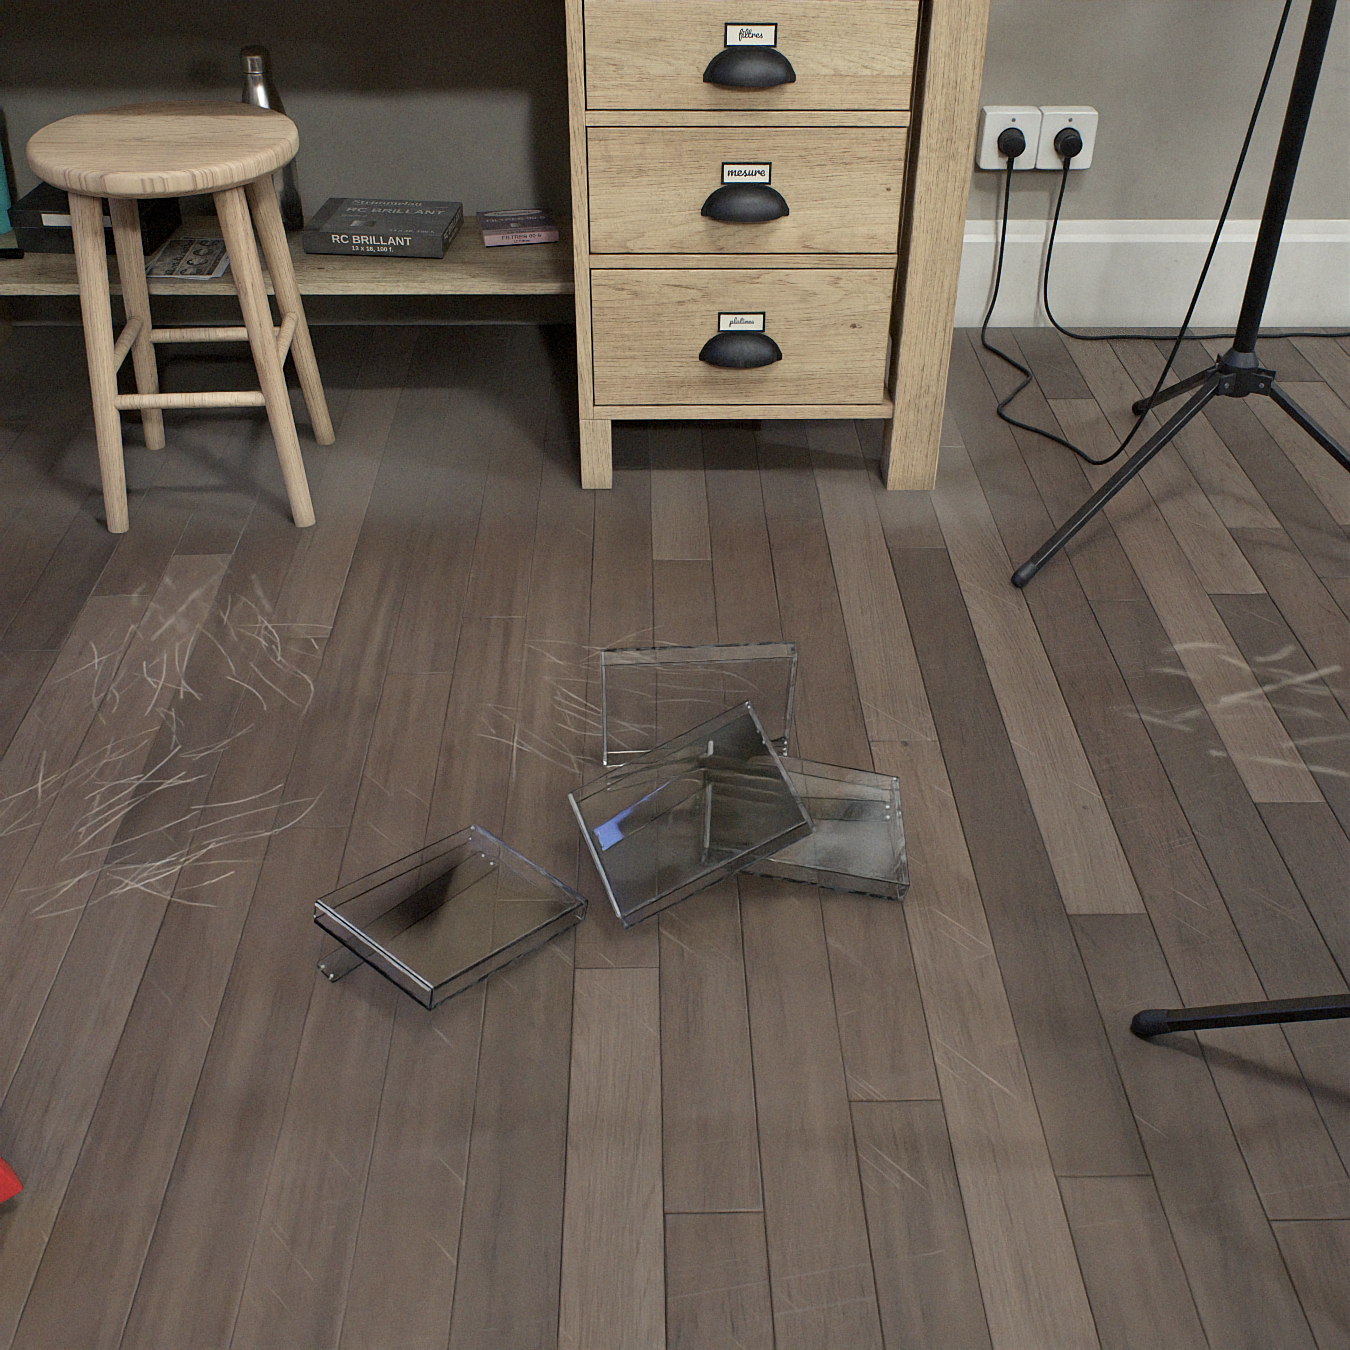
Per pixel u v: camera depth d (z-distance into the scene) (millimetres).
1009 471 2054
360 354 2353
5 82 2223
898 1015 1261
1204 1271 1070
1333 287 2438
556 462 2066
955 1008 1268
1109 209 2372
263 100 2062
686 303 1860
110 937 1327
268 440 2111
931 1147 1155
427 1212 1104
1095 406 2223
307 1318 1035
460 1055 1223
